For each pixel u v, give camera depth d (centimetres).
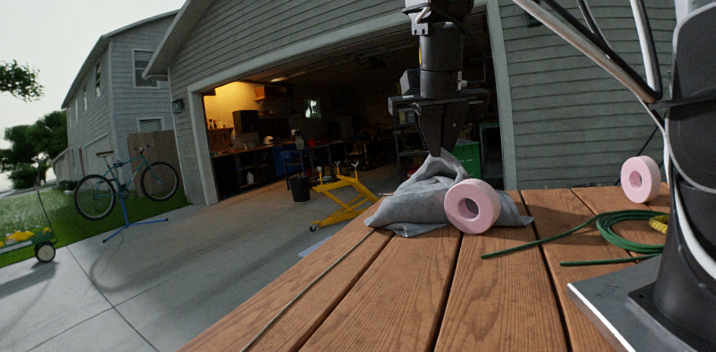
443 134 39.3
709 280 8.8
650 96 10.3
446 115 37.8
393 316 20.4
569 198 39.8
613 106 205.7
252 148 636.6
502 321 17.7
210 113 553.2
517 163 250.9
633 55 188.8
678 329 9.7
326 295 24.3
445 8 30.0
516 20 230.6
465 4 30.2
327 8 310.9
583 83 214.9
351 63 659.3
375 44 446.3
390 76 906.9
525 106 240.0
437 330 19.4
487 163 422.8
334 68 689.1
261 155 612.3
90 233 330.1
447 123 38.4
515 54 236.7
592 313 14.9
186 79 451.8
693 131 8.6
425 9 28.9
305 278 27.8
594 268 21.0
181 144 485.5
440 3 29.2
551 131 233.0
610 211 31.7
